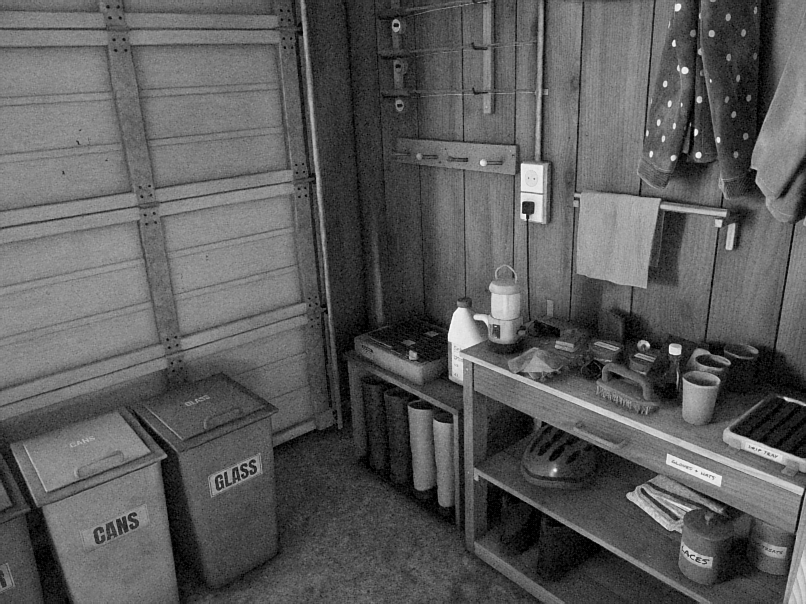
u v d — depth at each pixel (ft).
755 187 4.940
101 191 6.679
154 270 7.127
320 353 8.896
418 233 8.156
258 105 7.586
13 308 6.395
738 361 4.983
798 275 4.861
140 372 7.288
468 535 6.739
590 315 6.437
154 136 6.898
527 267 6.654
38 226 6.279
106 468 5.412
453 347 6.949
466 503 6.626
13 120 6.031
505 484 6.095
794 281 4.893
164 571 5.973
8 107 5.982
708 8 4.340
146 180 6.849
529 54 6.213
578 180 6.149
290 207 8.181
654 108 5.101
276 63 7.611
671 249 5.598
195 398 6.540
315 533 7.181
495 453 7.210
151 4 6.577
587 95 5.848
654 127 5.123
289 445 8.933
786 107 4.357
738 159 4.734
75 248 6.642
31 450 5.729
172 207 7.095
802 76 4.170
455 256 7.734
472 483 6.465
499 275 7.255
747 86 4.624
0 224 6.066
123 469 5.428
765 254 5.007
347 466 8.389
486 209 7.154
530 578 6.159
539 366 5.375
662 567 4.997
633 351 5.903
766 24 4.604
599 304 6.321
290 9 7.432
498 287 5.801
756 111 4.716
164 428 6.048
